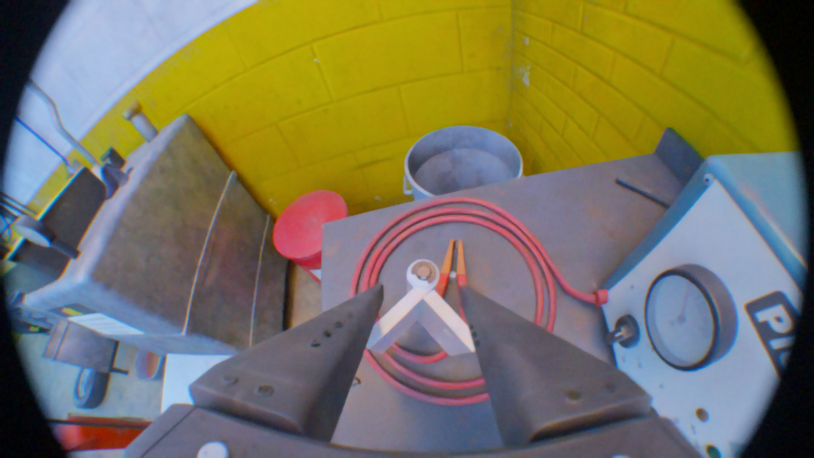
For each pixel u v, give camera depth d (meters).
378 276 0.299
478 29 0.712
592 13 0.347
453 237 0.310
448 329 0.136
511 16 0.665
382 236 0.331
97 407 0.943
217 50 0.602
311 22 0.625
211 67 0.641
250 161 1.012
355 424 0.207
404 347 0.247
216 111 0.783
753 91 0.128
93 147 0.653
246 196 1.048
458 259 0.272
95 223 0.392
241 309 0.850
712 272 0.078
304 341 0.079
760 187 0.055
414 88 0.888
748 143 0.153
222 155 0.948
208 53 0.598
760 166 0.060
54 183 0.673
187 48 0.552
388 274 0.298
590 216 0.287
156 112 0.682
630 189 0.295
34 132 0.443
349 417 0.212
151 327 0.494
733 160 0.067
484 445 0.176
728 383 0.059
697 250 0.090
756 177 0.058
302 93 0.827
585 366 0.056
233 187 0.958
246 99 0.785
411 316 0.159
